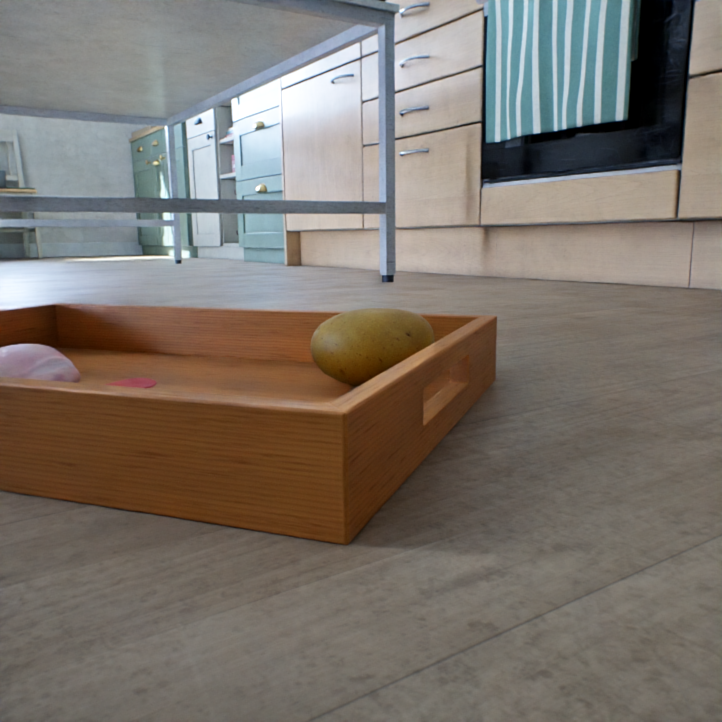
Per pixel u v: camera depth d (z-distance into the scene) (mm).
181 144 4251
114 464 326
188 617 235
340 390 535
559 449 411
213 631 227
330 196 2608
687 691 195
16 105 2924
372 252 2538
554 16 1581
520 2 1653
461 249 2131
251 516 302
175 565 273
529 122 1658
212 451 304
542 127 1651
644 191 1514
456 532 299
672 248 1548
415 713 187
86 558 280
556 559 273
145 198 1497
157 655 215
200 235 4187
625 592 248
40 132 4933
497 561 272
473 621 230
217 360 673
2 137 4759
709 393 547
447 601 243
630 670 204
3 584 260
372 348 514
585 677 201
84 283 2003
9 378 355
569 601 242
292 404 291
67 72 2353
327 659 211
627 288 1560
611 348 764
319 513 289
